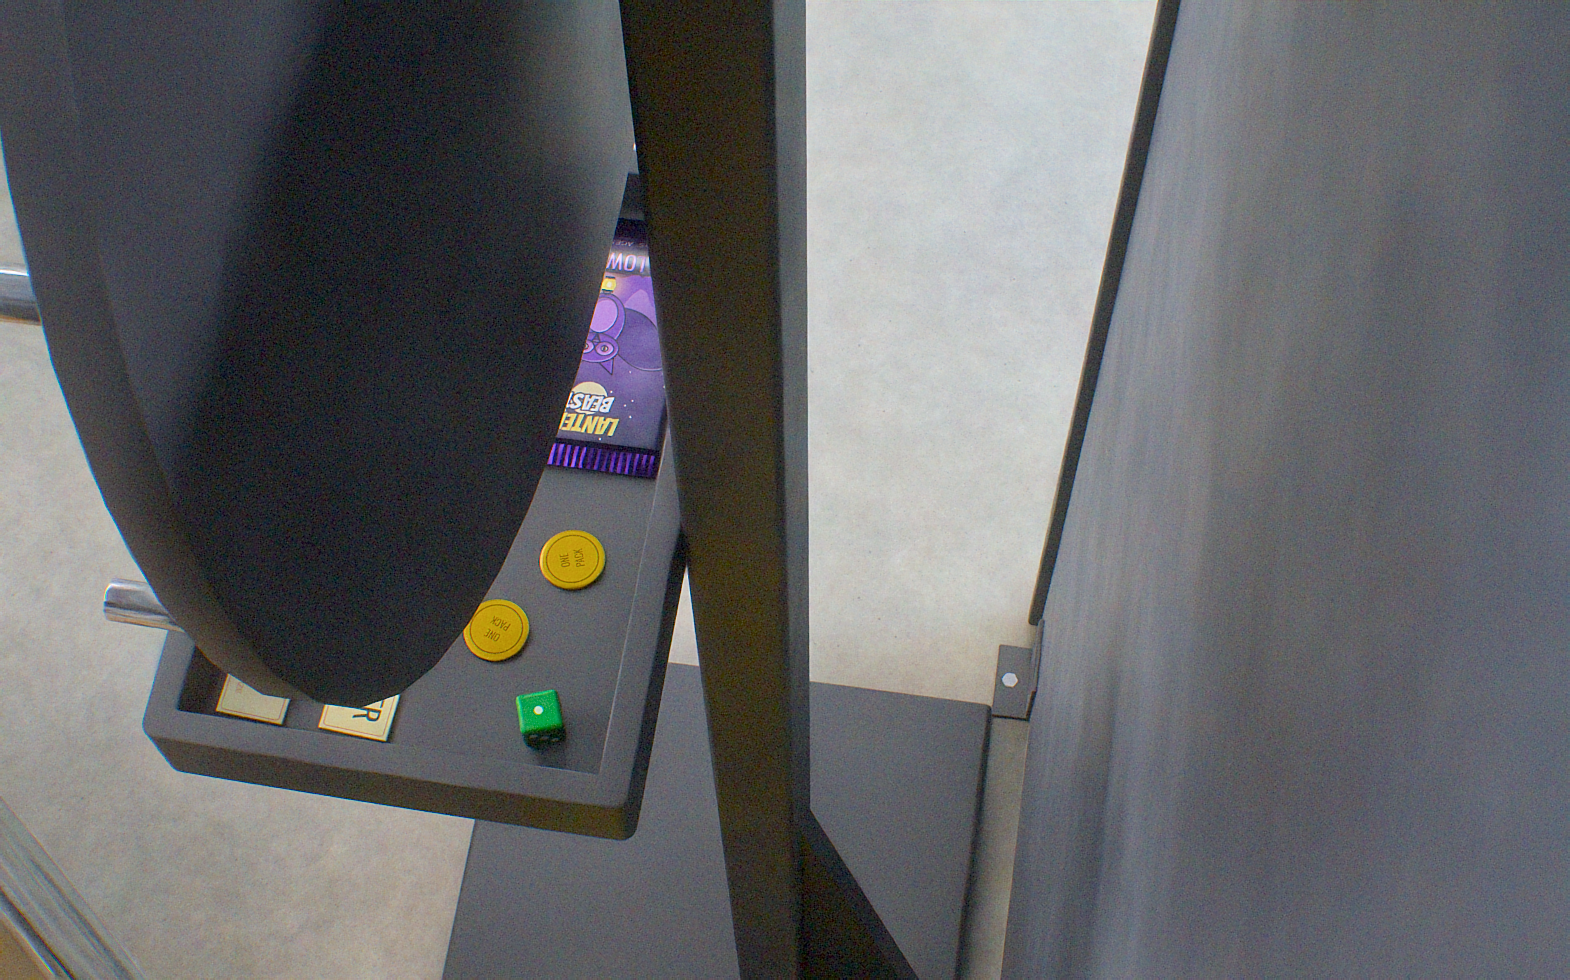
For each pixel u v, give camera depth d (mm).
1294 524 487
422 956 1543
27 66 255
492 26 469
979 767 1581
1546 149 295
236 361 332
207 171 308
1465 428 328
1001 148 1878
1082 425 1379
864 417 1752
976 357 1778
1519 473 292
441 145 441
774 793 1037
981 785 1576
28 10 250
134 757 1613
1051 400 1760
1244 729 523
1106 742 918
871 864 1546
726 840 1116
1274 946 436
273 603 367
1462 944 287
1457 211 351
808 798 1187
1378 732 364
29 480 1725
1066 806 1108
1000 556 1694
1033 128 1888
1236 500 595
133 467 305
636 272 870
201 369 317
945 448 1739
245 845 1581
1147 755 743
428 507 471
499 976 1506
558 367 601
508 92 494
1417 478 359
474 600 530
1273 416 543
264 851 1579
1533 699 270
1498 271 317
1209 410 690
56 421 1751
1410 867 325
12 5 250
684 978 1507
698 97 555
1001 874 1573
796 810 1081
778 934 1267
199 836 1584
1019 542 1700
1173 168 941
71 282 277
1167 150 986
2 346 1786
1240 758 523
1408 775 336
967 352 1781
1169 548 762
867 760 1584
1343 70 489
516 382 548
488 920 1526
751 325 654
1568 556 262
